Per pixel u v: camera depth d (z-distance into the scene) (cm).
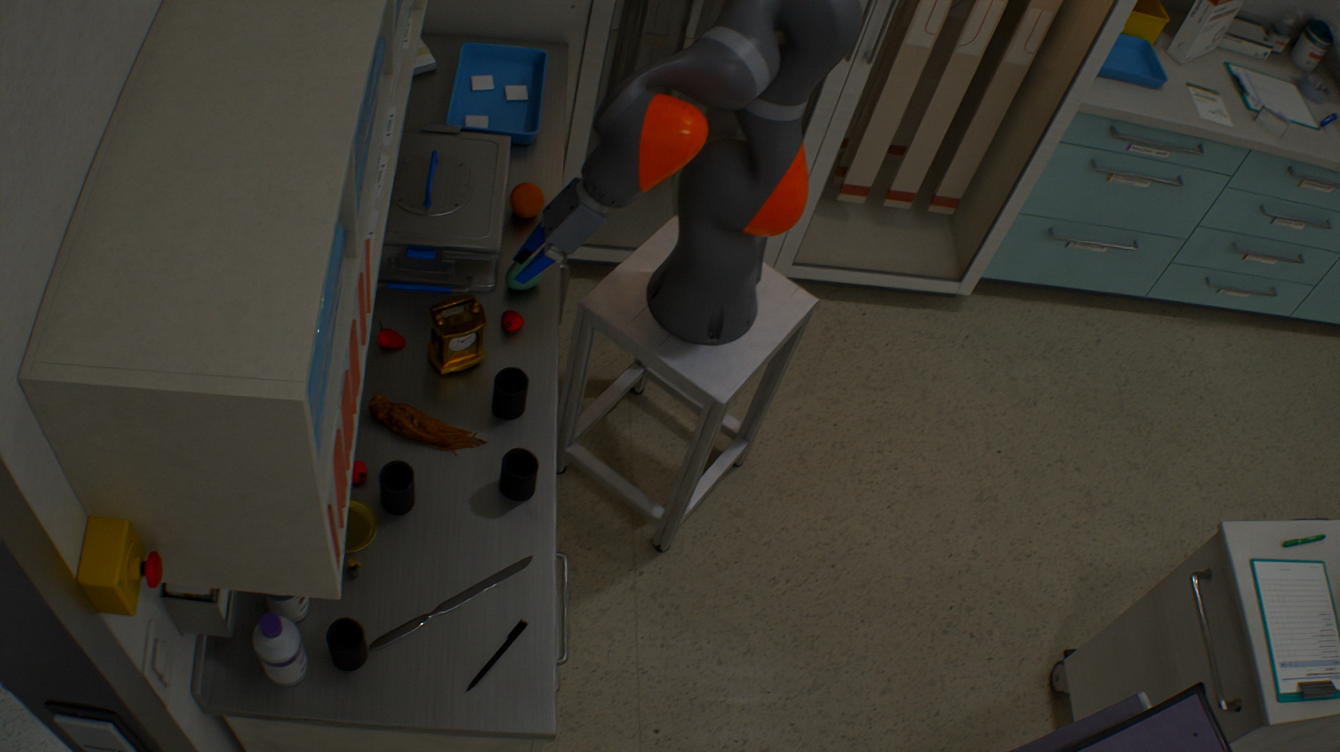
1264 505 337.1
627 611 277.8
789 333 246.1
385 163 159.2
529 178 230.9
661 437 308.7
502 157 215.0
